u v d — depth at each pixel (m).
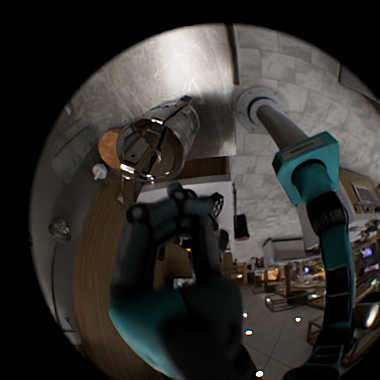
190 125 0.160
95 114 0.097
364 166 0.895
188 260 1.486
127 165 0.083
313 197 0.314
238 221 2.498
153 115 0.096
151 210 0.059
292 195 0.489
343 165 1.073
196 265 0.073
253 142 1.096
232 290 0.055
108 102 0.093
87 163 0.228
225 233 0.807
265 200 2.066
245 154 1.250
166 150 0.140
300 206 1.865
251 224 3.004
